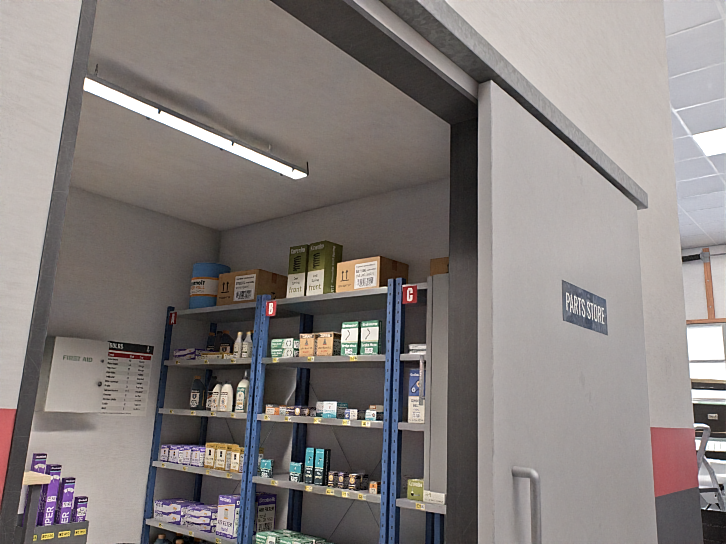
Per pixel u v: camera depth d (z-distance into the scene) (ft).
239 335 13.546
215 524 12.971
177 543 13.547
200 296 14.894
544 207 5.323
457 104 4.908
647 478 6.619
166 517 13.816
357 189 13.218
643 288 7.864
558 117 5.700
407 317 12.300
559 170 5.682
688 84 16.564
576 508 5.131
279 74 8.776
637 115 8.552
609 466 5.811
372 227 13.373
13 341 2.119
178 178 13.052
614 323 6.372
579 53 6.973
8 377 2.094
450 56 4.618
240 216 15.497
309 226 14.665
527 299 4.865
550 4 6.440
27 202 2.205
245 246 16.085
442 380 5.281
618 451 6.040
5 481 2.047
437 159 11.466
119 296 14.422
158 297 15.197
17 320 2.136
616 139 7.688
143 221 15.115
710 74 16.048
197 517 13.116
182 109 9.963
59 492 12.932
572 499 5.090
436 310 5.460
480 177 4.697
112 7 7.455
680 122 18.621
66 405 12.746
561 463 5.006
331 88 9.094
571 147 6.073
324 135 10.672
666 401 8.081
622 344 6.491
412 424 10.015
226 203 14.539
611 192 6.776
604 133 7.349
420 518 11.230
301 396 13.539
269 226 15.618
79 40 2.409
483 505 4.166
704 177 22.715
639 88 8.789
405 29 4.245
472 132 5.100
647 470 6.649
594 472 5.515
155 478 14.375
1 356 2.085
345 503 12.379
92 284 13.960
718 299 30.610
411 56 4.275
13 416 2.093
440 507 9.403
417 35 4.356
